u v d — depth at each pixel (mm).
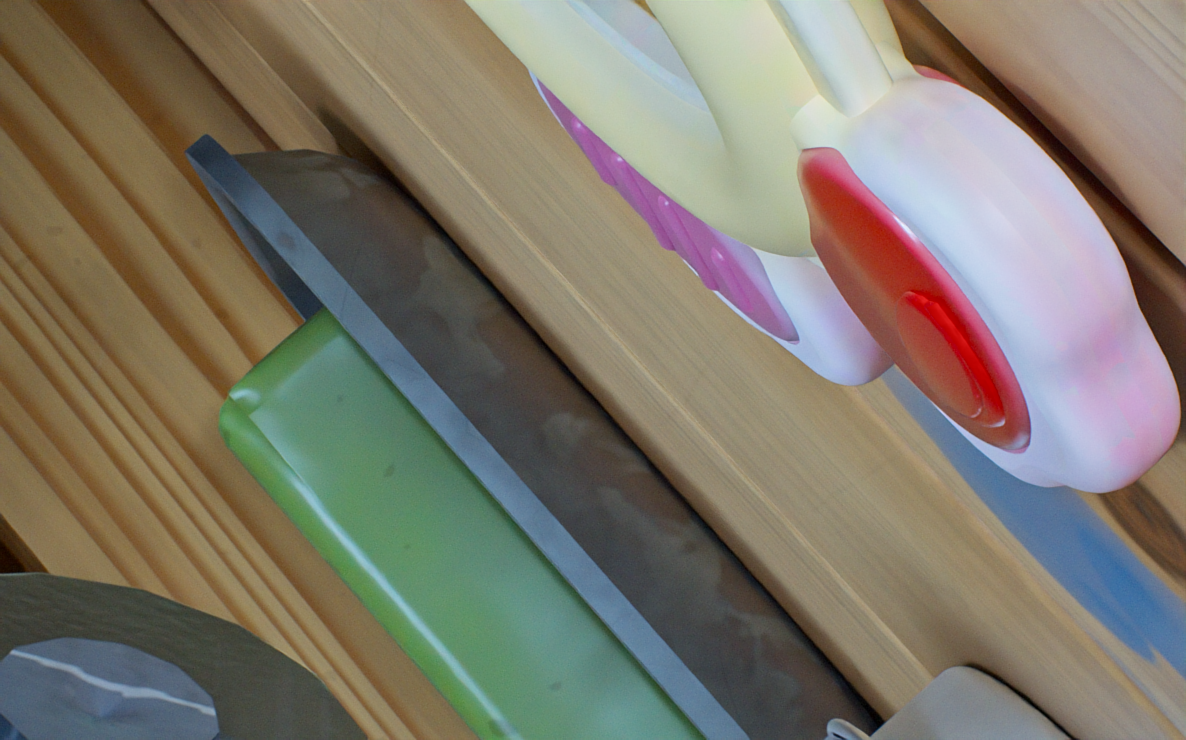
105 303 596
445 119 356
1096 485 167
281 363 452
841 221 167
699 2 157
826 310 202
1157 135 144
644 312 333
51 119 608
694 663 423
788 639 432
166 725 65
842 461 293
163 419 589
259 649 70
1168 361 171
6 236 603
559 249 355
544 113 292
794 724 424
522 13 205
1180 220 150
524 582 445
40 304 598
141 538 583
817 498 326
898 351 179
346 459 449
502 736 444
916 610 324
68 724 64
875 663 390
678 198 195
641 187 213
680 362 338
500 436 431
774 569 408
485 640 444
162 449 587
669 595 427
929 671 351
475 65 306
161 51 609
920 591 312
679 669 418
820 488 318
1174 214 150
